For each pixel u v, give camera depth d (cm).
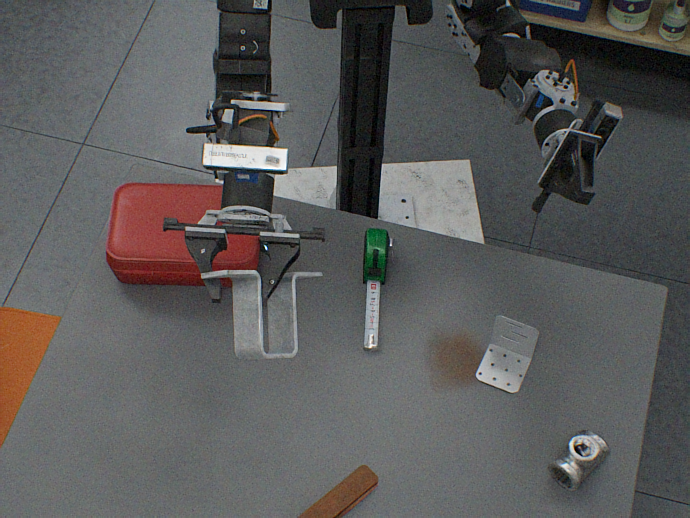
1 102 303.6
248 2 164.0
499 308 187.7
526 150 299.2
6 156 295.0
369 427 176.8
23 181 291.2
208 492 171.1
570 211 289.9
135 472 172.4
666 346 271.3
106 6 321.3
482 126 302.8
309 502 170.6
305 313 186.5
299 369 181.5
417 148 298.8
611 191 293.2
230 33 164.9
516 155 298.3
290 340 147.1
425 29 319.4
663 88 310.5
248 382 180.2
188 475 172.3
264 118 148.1
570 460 169.8
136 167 200.3
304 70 311.2
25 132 298.9
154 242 183.6
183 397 178.7
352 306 187.4
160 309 186.4
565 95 169.6
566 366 182.7
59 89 306.2
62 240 282.6
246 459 173.8
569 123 166.0
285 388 179.8
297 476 172.6
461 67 312.8
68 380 179.7
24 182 291.0
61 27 317.1
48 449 174.0
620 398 180.1
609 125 169.2
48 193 289.5
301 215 196.0
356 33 176.6
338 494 169.9
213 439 175.3
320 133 300.6
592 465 170.9
